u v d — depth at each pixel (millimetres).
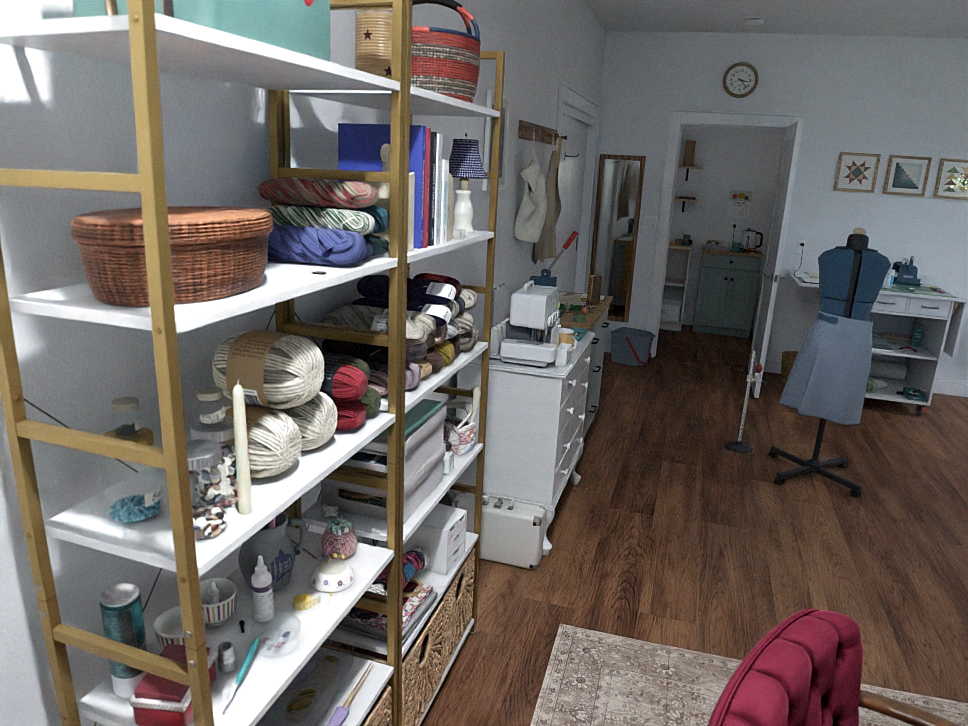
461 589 2261
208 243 899
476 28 1769
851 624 1275
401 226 1402
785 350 5849
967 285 5293
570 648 2393
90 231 829
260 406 1205
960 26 4519
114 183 767
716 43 5394
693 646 2434
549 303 2785
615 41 5616
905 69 5045
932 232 5275
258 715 1107
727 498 3574
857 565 2989
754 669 1128
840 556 3058
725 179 7118
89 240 835
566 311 3781
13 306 893
